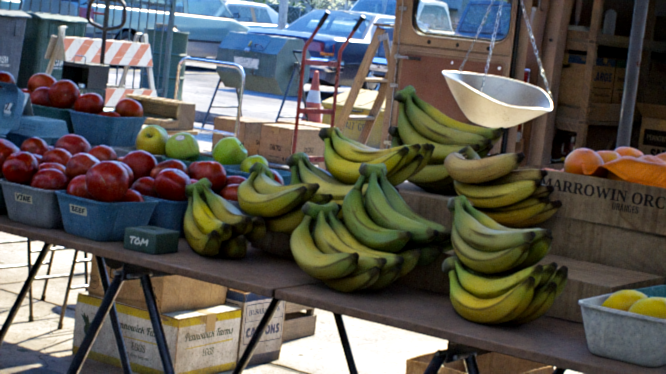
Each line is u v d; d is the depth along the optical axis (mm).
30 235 2682
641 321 2063
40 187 2707
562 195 2645
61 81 3557
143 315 4724
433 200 2809
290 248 2677
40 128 3295
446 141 2861
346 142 2727
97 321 2630
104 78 5558
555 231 2655
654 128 7961
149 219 2711
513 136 7625
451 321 2260
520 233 2209
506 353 2133
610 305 2158
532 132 7700
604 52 8365
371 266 2347
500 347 2138
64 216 2685
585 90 7672
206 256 2613
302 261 2418
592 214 2609
